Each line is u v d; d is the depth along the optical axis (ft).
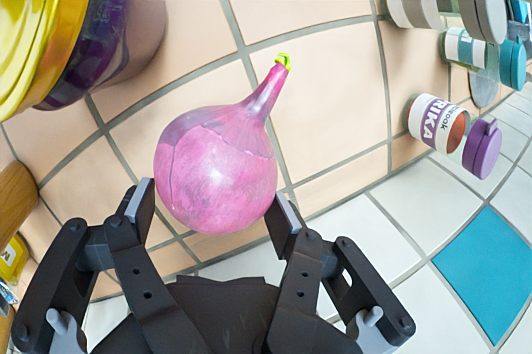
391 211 0.611
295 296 0.200
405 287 0.424
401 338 0.182
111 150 0.435
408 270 0.456
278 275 0.583
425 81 0.573
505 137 0.591
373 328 0.215
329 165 0.627
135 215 0.262
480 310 0.276
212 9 0.359
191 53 0.394
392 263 0.486
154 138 0.457
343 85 0.517
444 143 0.460
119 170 0.464
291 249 0.339
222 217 0.320
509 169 0.487
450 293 0.355
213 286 0.209
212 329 0.164
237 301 0.200
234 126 0.329
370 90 0.542
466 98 0.674
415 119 0.548
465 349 0.235
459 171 0.601
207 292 0.199
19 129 0.297
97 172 0.445
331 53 0.468
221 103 0.465
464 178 0.569
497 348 0.182
